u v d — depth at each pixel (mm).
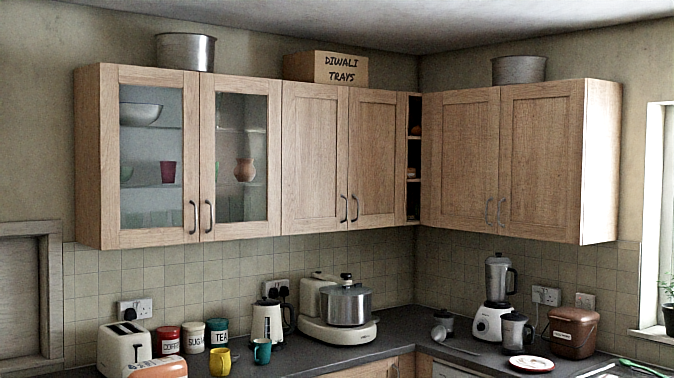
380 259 3823
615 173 2947
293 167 3016
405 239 3946
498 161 3116
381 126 3363
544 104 2920
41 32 2602
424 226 3935
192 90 2678
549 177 2909
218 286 3153
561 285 3216
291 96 2989
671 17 2781
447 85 3776
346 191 3225
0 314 2647
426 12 2754
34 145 2606
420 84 3944
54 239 2660
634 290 2928
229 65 3141
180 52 2699
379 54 3750
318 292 3294
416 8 2682
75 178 2695
